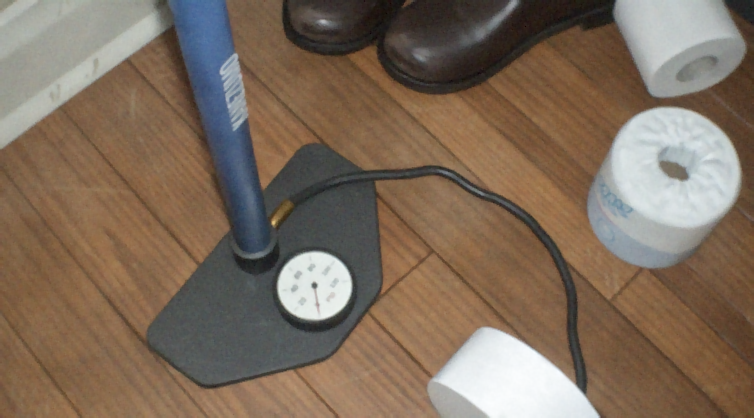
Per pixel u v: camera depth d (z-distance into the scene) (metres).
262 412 0.801
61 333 0.828
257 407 0.803
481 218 0.880
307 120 0.922
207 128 0.620
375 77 0.944
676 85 0.916
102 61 0.934
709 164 0.786
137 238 0.868
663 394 0.810
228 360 0.808
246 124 0.631
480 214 0.882
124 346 0.824
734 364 0.822
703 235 0.802
